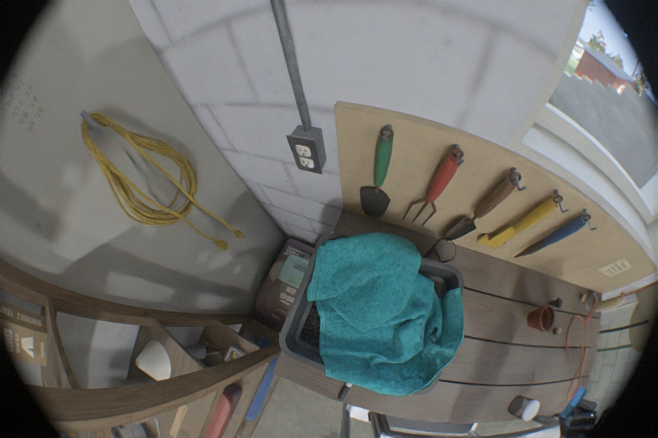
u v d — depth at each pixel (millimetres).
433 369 293
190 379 300
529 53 104
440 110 252
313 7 179
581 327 256
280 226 1314
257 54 275
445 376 371
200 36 249
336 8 174
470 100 211
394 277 386
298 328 419
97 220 294
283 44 229
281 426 865
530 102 153
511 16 83
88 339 227
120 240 373
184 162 444
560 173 191
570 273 332
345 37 210
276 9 177
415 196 437
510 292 438
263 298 1141
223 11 198
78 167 216
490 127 226
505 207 318
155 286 515
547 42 74
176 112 446
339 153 418
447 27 143
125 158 343
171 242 565
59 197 176
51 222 158
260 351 706
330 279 435
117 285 365
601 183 145
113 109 261
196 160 586
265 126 457
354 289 423
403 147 330
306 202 778
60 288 168
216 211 754
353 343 383
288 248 1285
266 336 1124
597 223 161
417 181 391
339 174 524
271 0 165
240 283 1060
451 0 110
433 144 293
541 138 211
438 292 418
